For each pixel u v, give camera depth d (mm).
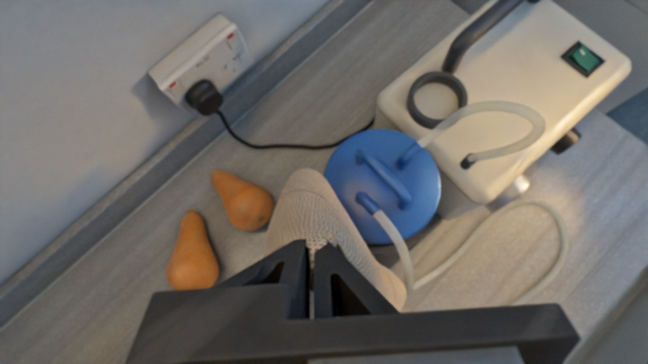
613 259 489
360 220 334
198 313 75
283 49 548
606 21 564
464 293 494
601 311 474
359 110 577
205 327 72
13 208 414
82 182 463
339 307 124
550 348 69
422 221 331
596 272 487
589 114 544
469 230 515
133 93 419
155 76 406
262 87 572
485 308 71
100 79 375
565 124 373
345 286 110
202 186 565
